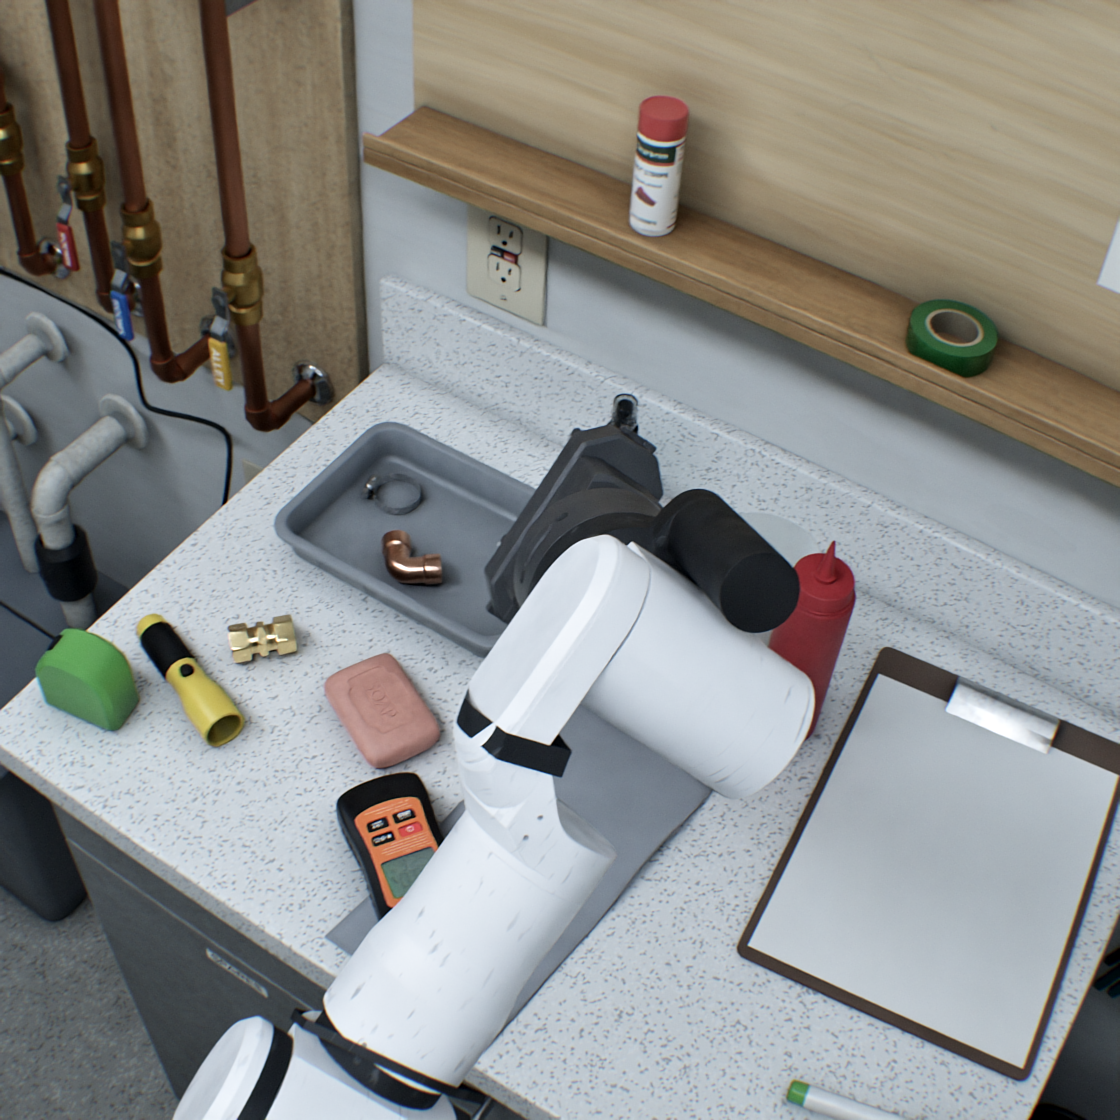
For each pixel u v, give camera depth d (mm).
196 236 1456
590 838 626
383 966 606
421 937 605
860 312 1016
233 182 1223
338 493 1283
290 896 1032
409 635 1195
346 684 1125
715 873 1058
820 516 1217
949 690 1174
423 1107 616
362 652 1182
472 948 599
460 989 599
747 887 1051
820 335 998
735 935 1025
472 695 622
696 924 1030
